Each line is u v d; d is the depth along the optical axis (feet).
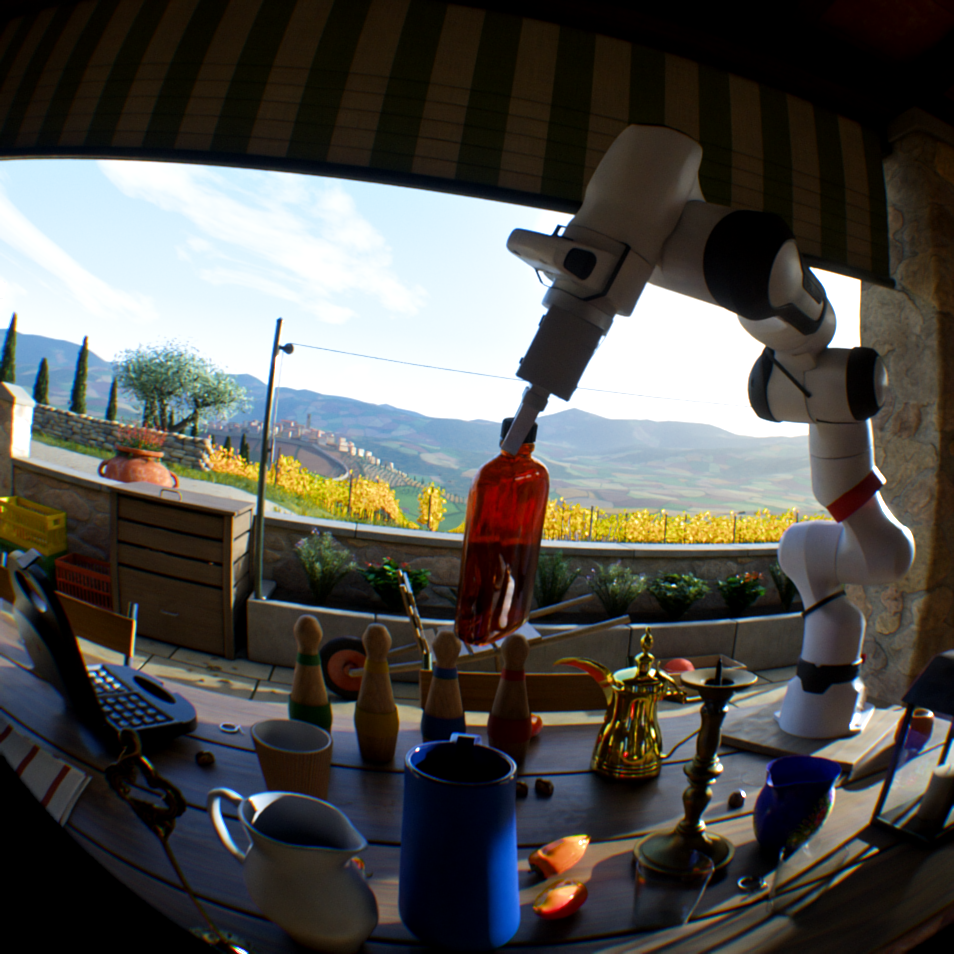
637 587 12.301
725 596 12.734
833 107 5.459
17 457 9.823
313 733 2.116
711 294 1.933
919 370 4.969
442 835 1.150
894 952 1.734
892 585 4.798
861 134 5.408
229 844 1.122
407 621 10.196
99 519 10.312
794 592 13.460
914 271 5.134
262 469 9.963
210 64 3.819
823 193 5.134
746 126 4.986
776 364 2.935
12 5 3.014
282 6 4.021
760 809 1.868
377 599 11.918
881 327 5.512
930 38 5.193
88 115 3.497
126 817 1.189
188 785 1.709
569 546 13.197
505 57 4.462
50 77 3.354
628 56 4.766
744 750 2.964
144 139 3.648
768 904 1.373
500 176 4.363
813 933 1.083
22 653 2.032
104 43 3.535
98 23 3.519
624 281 1.820
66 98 3.417
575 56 4.629
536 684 3.613
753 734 3.076
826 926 1.107
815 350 2.802
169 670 7.594
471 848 1.147
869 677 4.740
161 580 8.880
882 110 5.308
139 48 3.637
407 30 4.277
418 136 4.221
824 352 2.882
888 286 5.233
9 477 9.520
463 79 4.343
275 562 11.441
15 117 3.231
